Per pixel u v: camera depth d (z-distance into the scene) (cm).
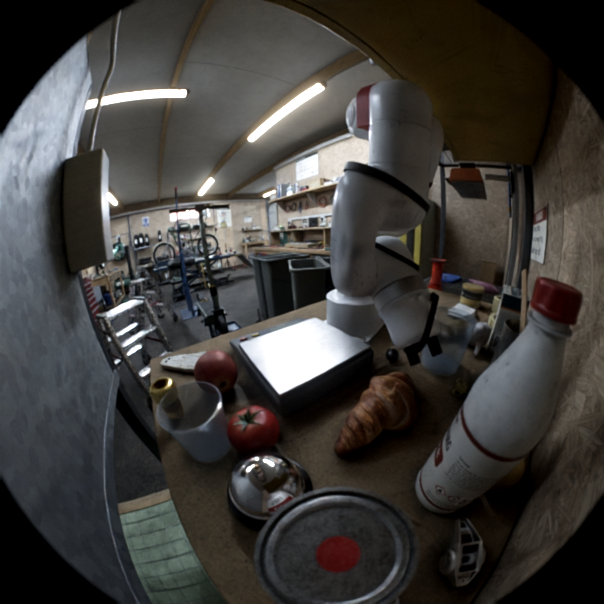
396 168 17.4
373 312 40.5
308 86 119.1
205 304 187.3
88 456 11.7
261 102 151.1
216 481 14.8
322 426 22.2
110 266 424.8
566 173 8.9
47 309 13.2
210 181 377.2
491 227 128.5
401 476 14.7
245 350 31.6
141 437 38.7
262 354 30.5
